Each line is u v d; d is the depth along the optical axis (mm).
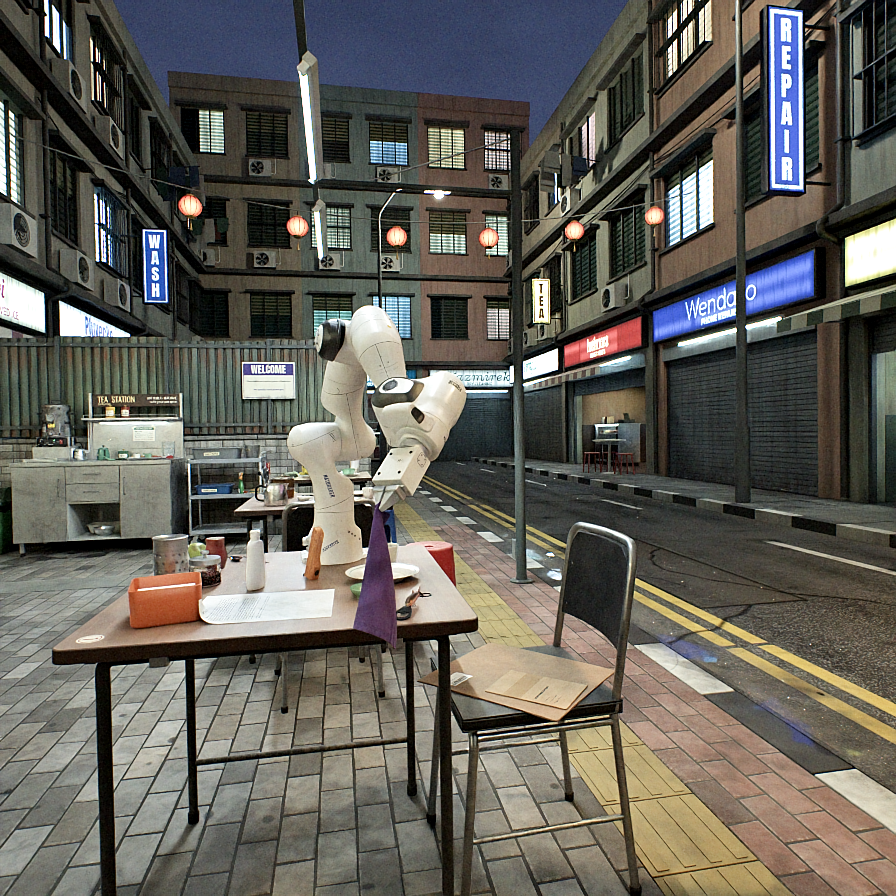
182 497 6433
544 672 1616
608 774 1989
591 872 1549
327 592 1392
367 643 1205
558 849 1636
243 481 6731
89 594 4366
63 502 5812
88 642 1080
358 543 1752
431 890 1496
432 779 1747
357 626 984
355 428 1700
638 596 4066
